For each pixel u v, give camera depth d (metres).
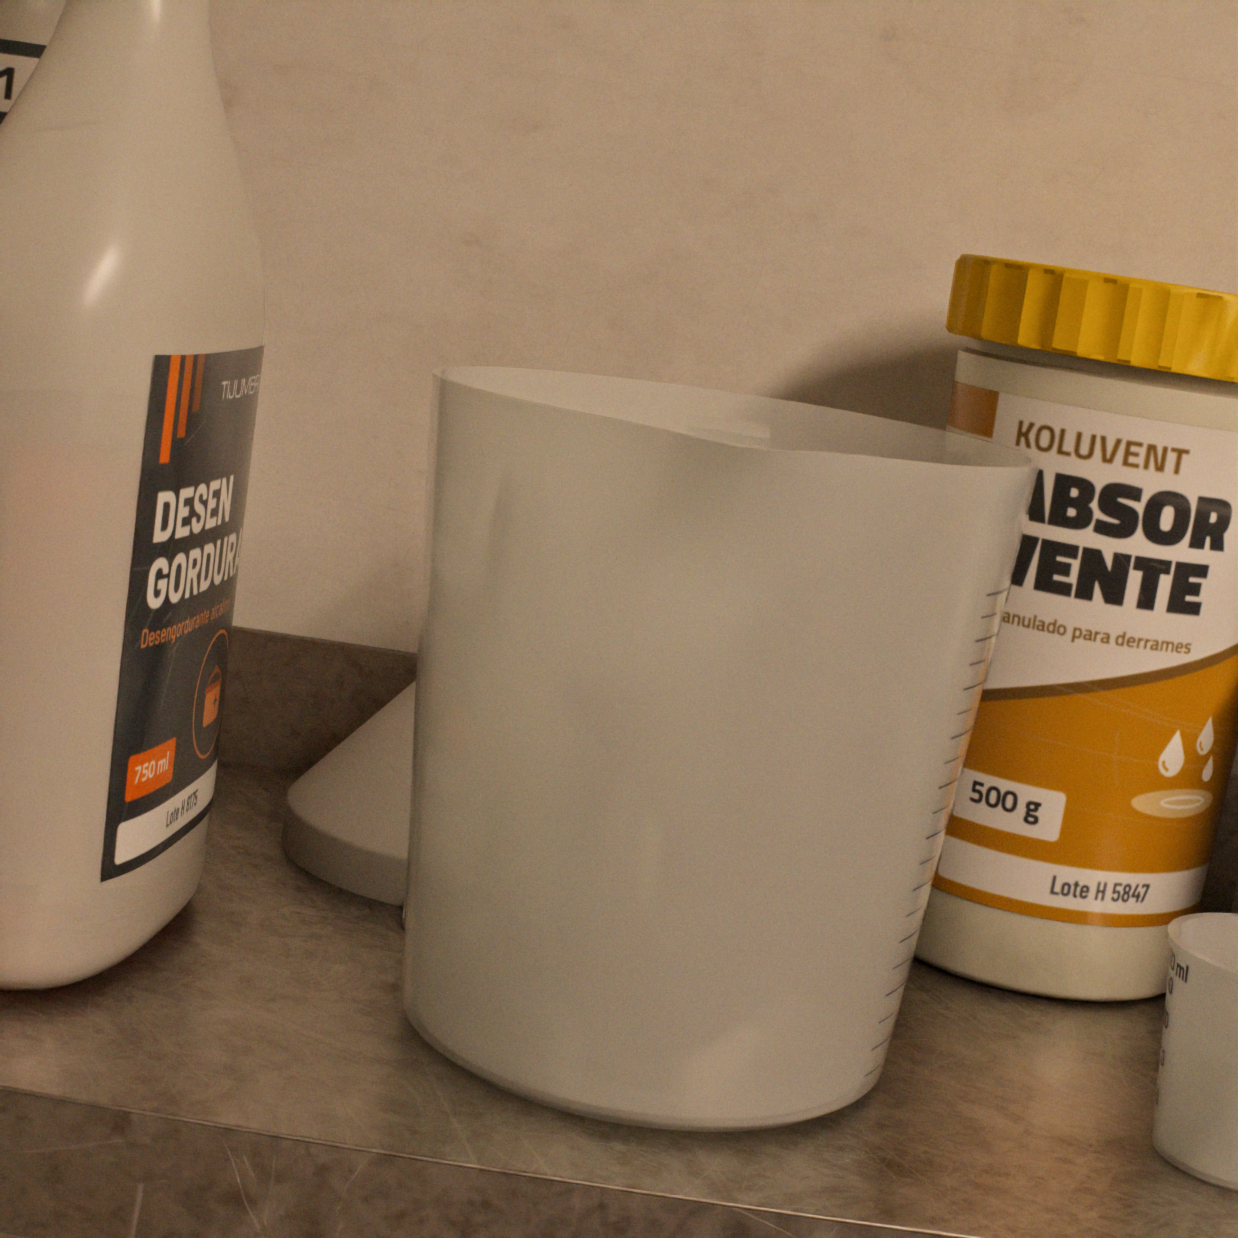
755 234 0.601
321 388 0.612
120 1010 0.430
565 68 0.595
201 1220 0.389
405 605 0.622
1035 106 0.592
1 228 0.402
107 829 0.428
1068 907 0.515
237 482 0.466
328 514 0.618
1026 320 0.499
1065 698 0.506
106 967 0.442
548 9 0.592
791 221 0.600
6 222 0.402
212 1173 0.387
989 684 0.515
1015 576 0.509
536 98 0.596
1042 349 0.497
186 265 0.419
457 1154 0.388
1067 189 0.595
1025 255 0.599
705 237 0.601
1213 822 0.530
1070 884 0.513
